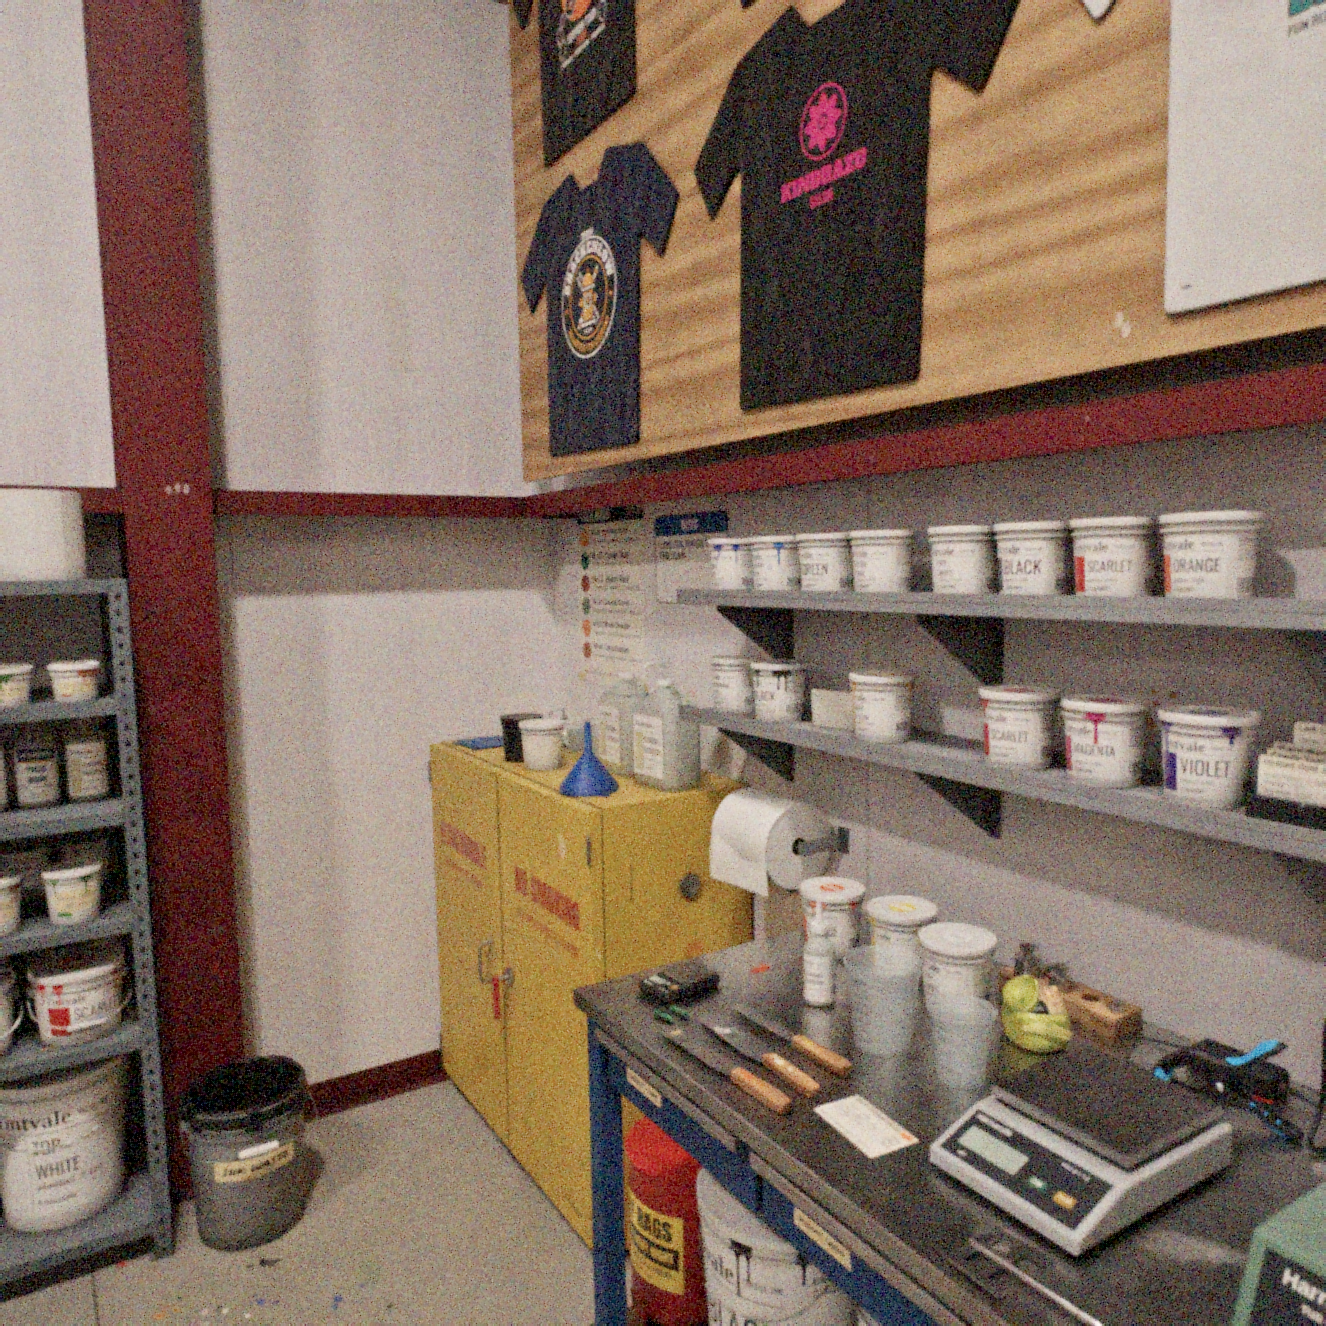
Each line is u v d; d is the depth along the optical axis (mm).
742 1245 1642
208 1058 2672
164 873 2572
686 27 2166
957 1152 1211
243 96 2777
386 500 2871
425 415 3115
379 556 3072
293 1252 2451
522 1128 2716
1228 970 1507
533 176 2846
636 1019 1650
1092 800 1414
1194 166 1249
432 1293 2304
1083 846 1706
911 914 1768
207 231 2754
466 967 3014
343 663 3038
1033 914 1804
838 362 1818
